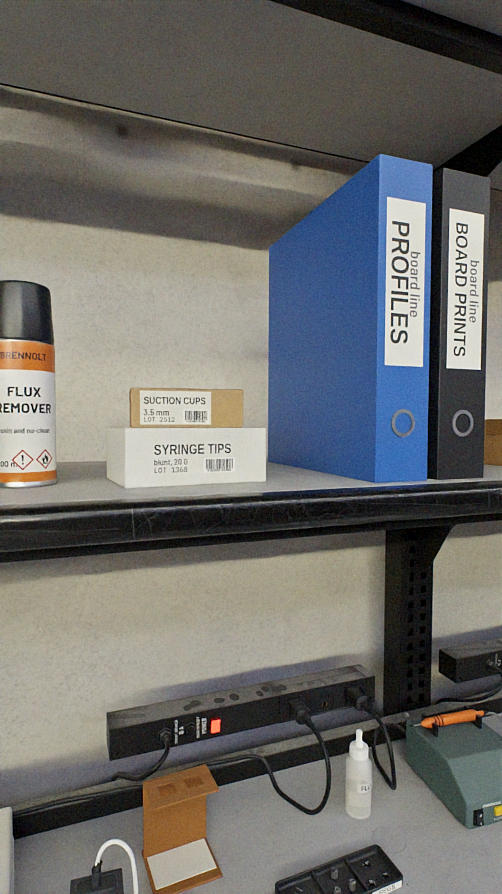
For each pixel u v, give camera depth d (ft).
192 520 1.223
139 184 2.848
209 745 3.137
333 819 2.381
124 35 1.901
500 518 1.838
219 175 3.007
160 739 2.378
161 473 1.432
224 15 1.806
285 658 3.296
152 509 1.191
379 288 1.526
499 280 3.792
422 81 2.152
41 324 1.420
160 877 2.056
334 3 1.660
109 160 2.787
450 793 2.401
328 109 2.347
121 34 1.896
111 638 2.900
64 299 2.736
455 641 3.790
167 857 2.150
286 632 3.291
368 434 1.580
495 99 2.270
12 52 1.990
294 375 2.081
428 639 3.130
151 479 1.421
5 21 1.836
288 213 3.172
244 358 3.111
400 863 2.144
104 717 2.905
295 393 2.074
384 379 1.545
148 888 2.026
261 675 3.241
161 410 1.476
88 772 2.886
